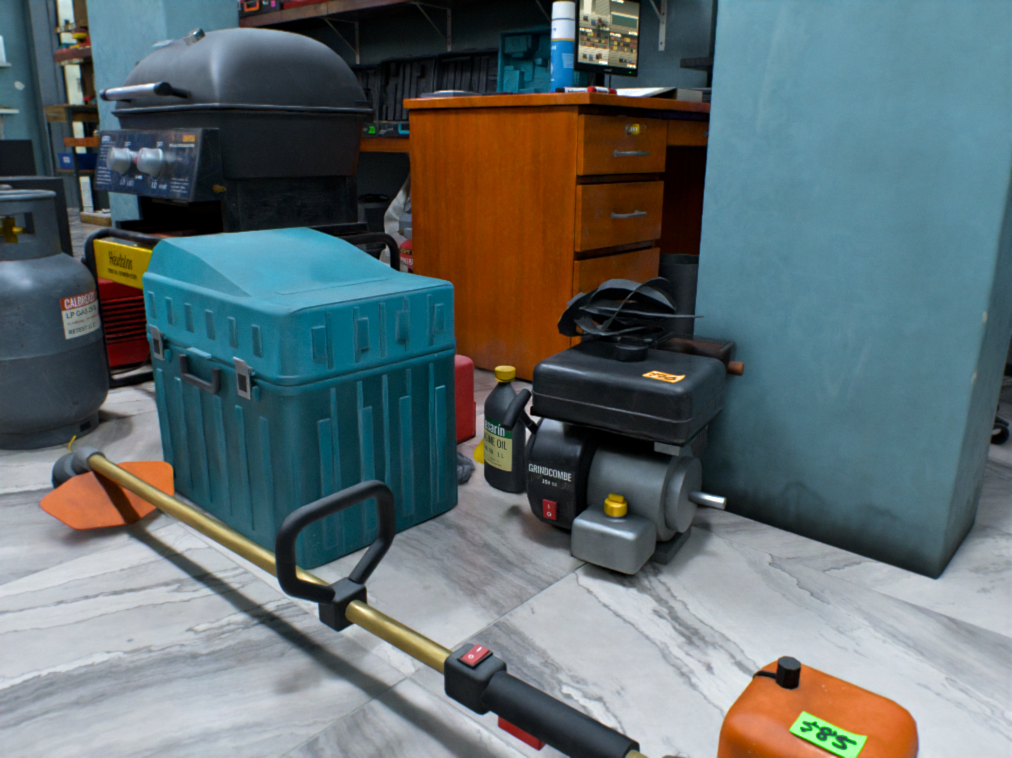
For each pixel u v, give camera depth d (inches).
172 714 35.12
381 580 46.30
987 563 48.58
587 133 73.25
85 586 45.11
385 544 38.16
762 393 51.78
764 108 47.78
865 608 43.82
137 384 82.51
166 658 38.96
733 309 51.97
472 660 31.29
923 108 41.98
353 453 47.53
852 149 44.85
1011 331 49.73
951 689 37.17
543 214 77.86
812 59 45.29
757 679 24.02
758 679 23.96
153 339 53.25
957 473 44.79
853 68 43.90
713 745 33.70
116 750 32.92
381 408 48.44
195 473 54.22
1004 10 38.63
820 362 48.77
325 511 34.69
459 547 50.19
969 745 33.61
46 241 63.39
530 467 48.79
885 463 47.36
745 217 50.09
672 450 46.11
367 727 34.58
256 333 43.87
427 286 49.54
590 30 101.11
